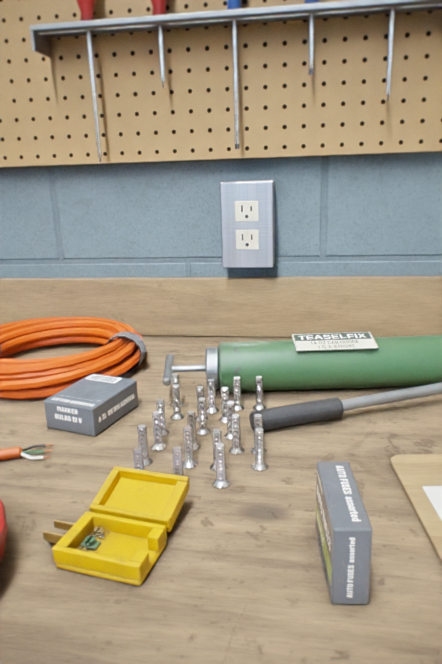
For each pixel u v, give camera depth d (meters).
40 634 0.304
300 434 0.522
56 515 0.410
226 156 0.753
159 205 0.813
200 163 0.787
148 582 0.340
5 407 0.606
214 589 0.332
